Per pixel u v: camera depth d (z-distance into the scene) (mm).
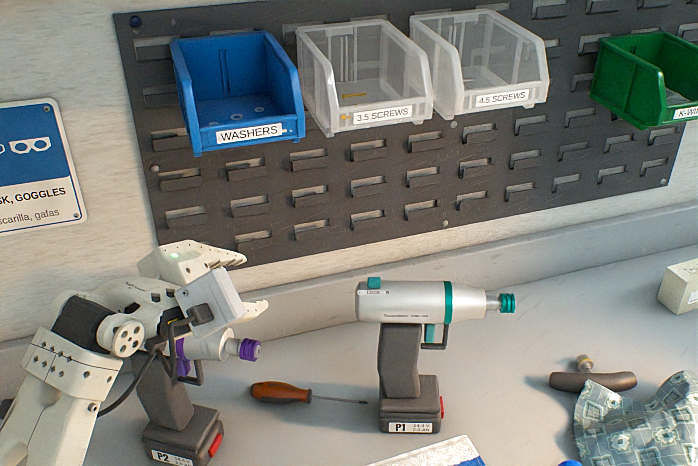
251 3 679
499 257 969
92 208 746
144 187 753
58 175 709
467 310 684
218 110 683
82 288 796
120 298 453
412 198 879
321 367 868
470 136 845
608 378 816
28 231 731
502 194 926
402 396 760
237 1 678
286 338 915
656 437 718
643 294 994
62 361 413
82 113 687
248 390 835
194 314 417
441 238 939
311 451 758
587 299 984
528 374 857
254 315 545
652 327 932
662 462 698
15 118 664
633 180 996
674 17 861
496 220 955
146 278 478
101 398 426
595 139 928
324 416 800
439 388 838
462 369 865
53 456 402
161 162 738
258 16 688
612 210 1023
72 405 410
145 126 711
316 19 709
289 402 806
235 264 572
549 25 806
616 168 978
